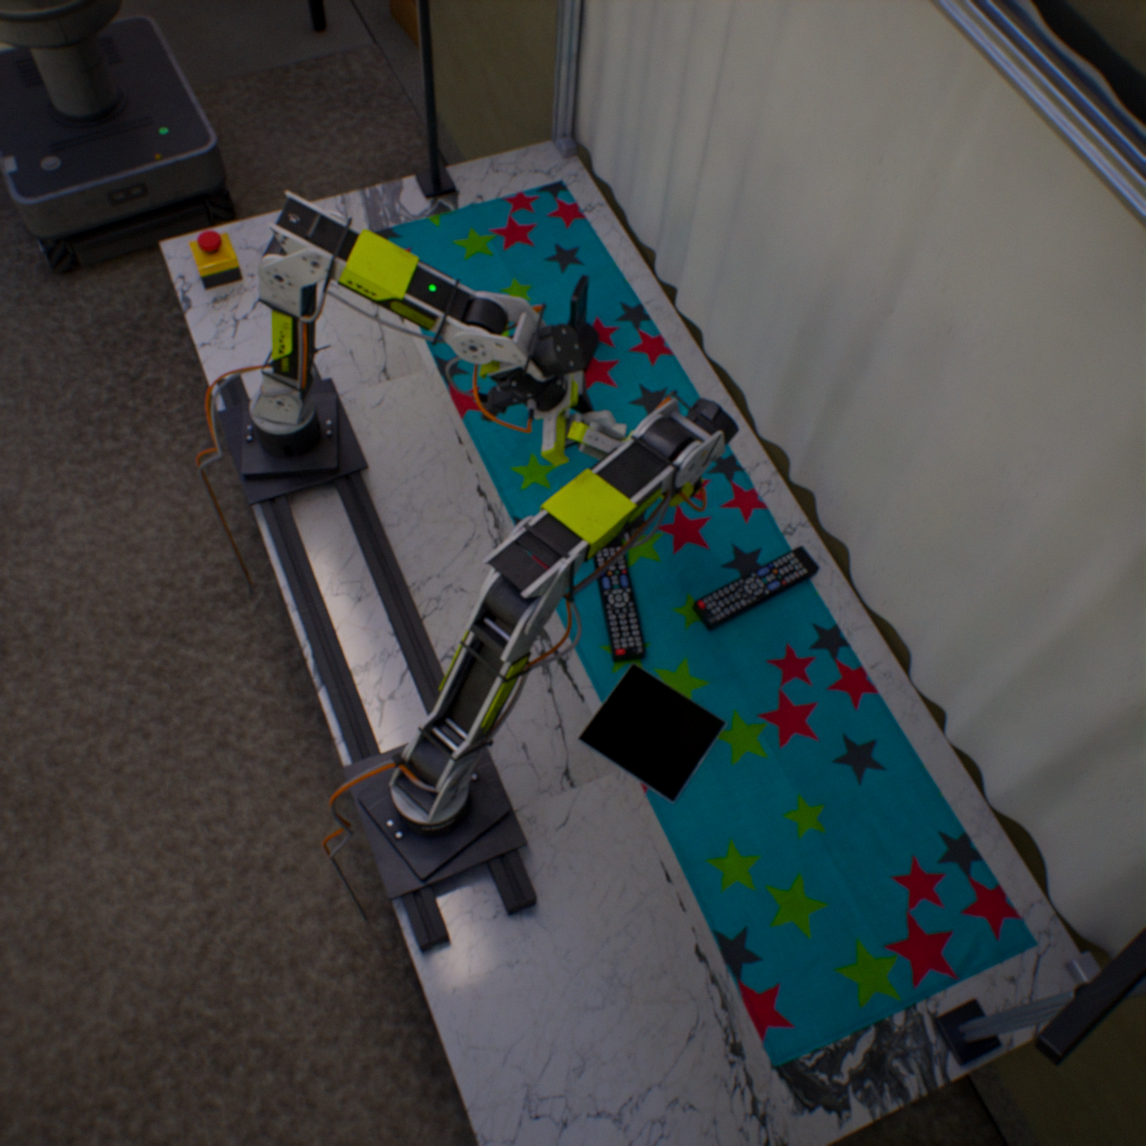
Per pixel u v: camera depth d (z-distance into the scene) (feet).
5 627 7.928
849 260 4.530
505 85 8.233
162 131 9.200
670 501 4.034
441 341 4.351
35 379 9.038
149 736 7.563
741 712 4.951
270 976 6.823
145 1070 6.534
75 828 7.232
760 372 5.548
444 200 6.499
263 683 7.787
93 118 9.211
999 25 3.134
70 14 8.155
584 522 3.614
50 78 8.884
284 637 7.969
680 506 5.478
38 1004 6.692
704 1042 4.273
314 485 5.318
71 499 8.481
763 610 5.218
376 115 10.778
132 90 9.455
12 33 8.188
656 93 5.565
